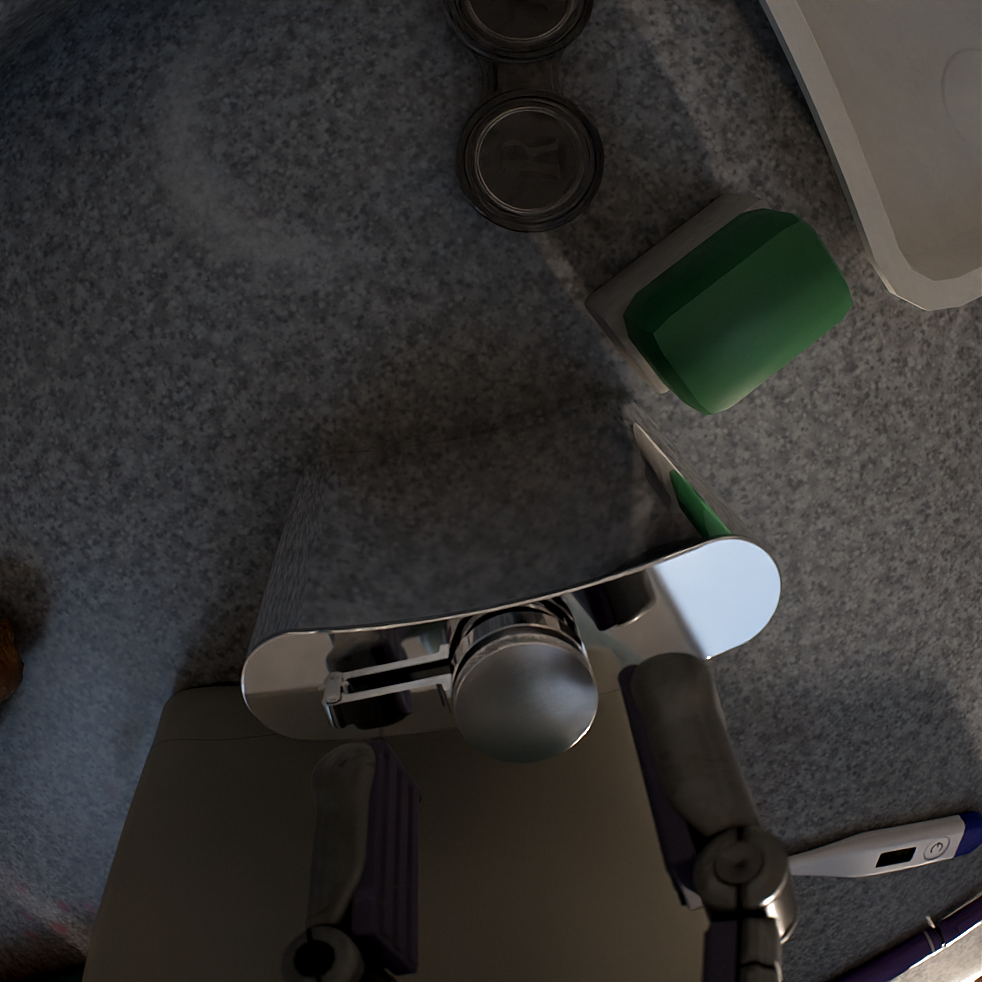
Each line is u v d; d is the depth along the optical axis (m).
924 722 0.301
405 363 0.241
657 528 0.168
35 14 0.124
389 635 0.157
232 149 0.218
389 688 0.156
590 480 0.199
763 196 0.235
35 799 0.275
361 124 0.219
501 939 0.166
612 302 0.216
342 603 0.165
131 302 0.227
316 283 0.232
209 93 0.212
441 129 0.222
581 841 0.191
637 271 0.223
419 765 0.223
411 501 0.210
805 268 0.180
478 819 0.202
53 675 0.260
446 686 0.154
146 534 0.249
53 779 0.273
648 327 0.187
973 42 0.221
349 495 0.216
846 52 0.221
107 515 0.246
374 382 0.242
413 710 0.156
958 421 0.263
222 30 0.206
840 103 0.201
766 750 0.295
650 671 0.136
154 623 0.258
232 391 0.239
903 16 0.217
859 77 0.223
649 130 0.227
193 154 0.217
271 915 0.175
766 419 0.256
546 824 0.198
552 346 0.244
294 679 0.158
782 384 0.254
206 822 0.206
